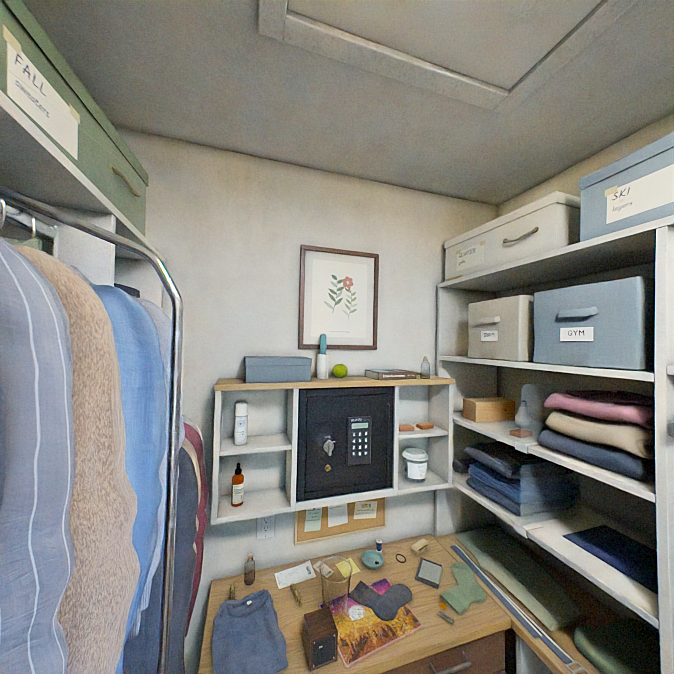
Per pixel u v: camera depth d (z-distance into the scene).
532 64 0.793
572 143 1.100
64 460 0.226
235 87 0.884
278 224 1.230
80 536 0.285
